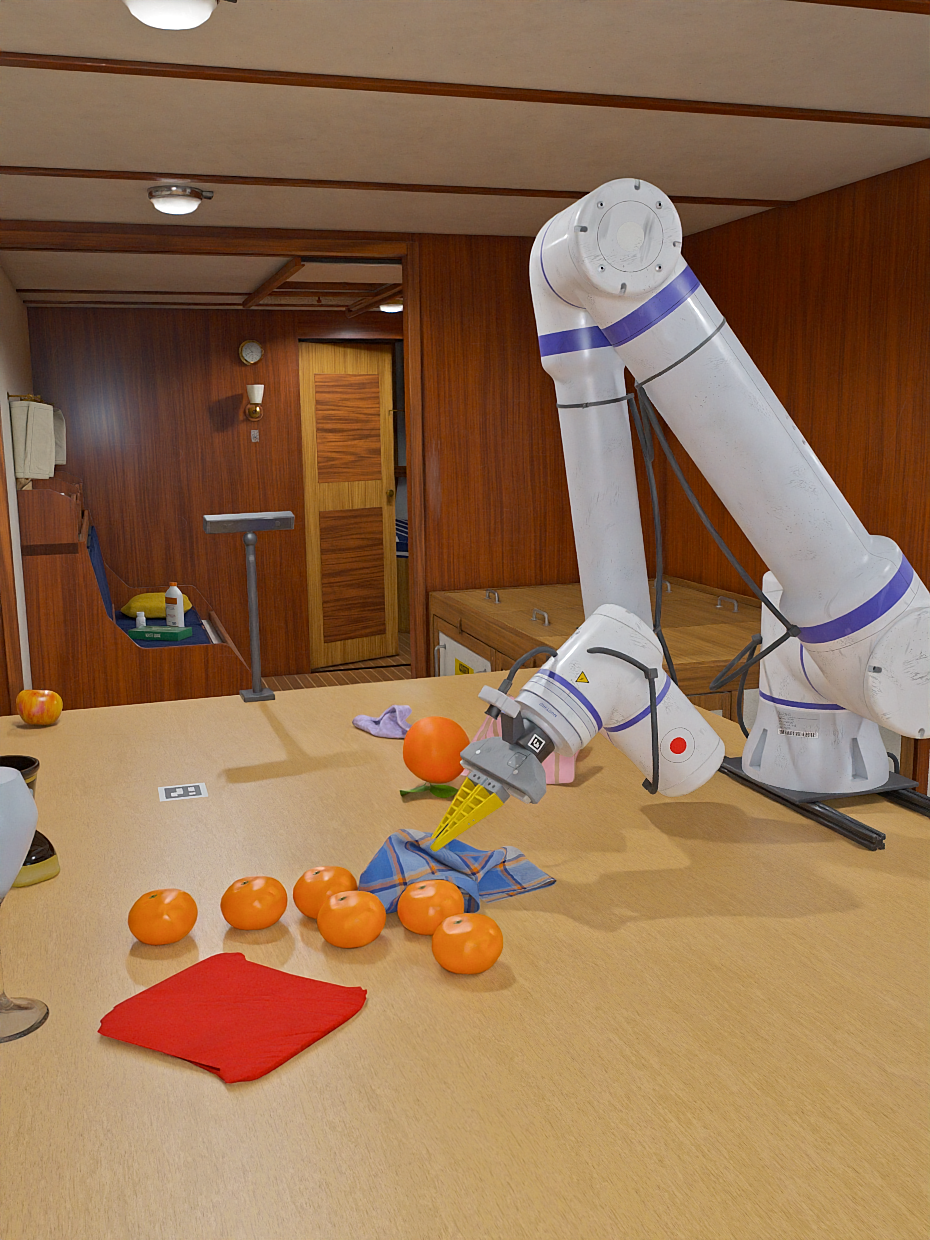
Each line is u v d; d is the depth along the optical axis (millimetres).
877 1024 1012
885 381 2997
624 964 1130
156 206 3028
